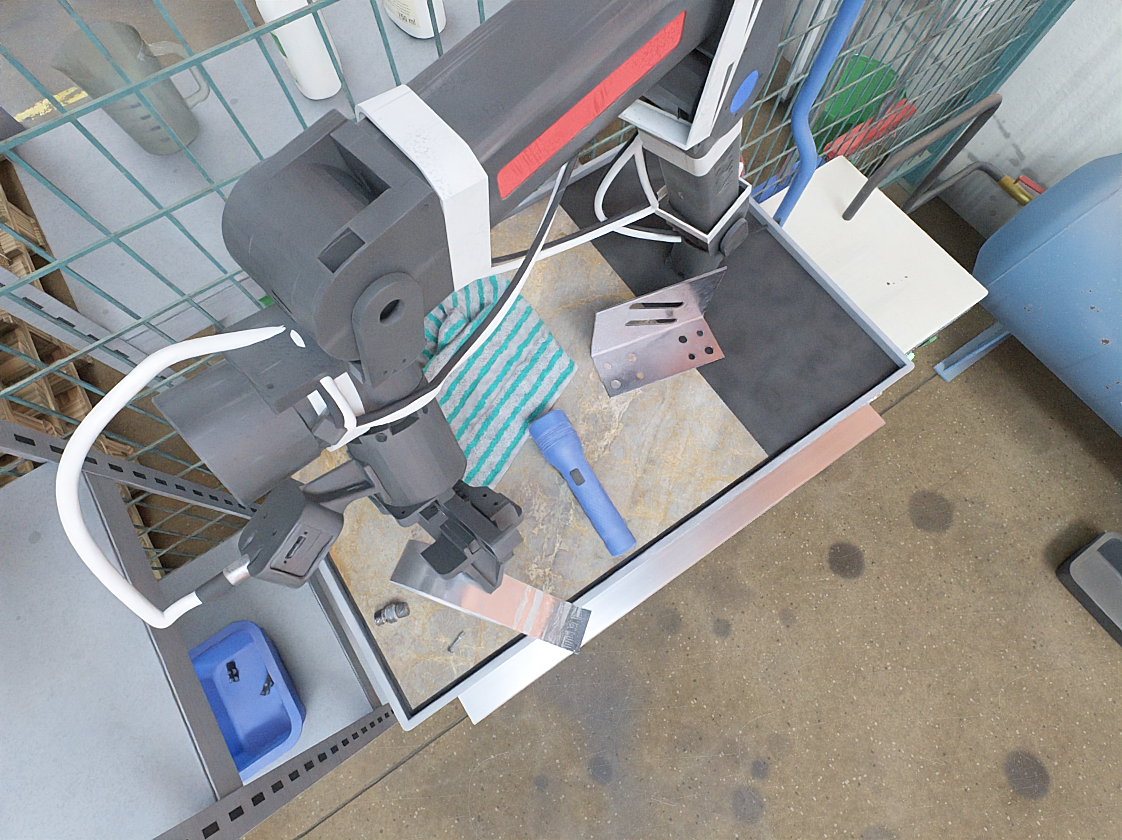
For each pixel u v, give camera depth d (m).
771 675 1.403
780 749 1.351
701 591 1.470
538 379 0.613
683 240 0.617
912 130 1.824
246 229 0.201
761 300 0.658
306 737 0.892
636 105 0.343
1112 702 1.376
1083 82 1.396
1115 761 1.336
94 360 1.705
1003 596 1.459
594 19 0.221
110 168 0.714
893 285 1.052
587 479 0.554
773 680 1.400
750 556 1.498
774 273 0.669
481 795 1.326
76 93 2.057
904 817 1.303
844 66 1.104
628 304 0.547
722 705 1.383
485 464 0.590
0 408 1.214
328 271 0.188
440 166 0.201
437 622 0.544
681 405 0.614
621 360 0.630
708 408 0.613
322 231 0.192
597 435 0.604
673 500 0.580
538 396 0.610
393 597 0.552
